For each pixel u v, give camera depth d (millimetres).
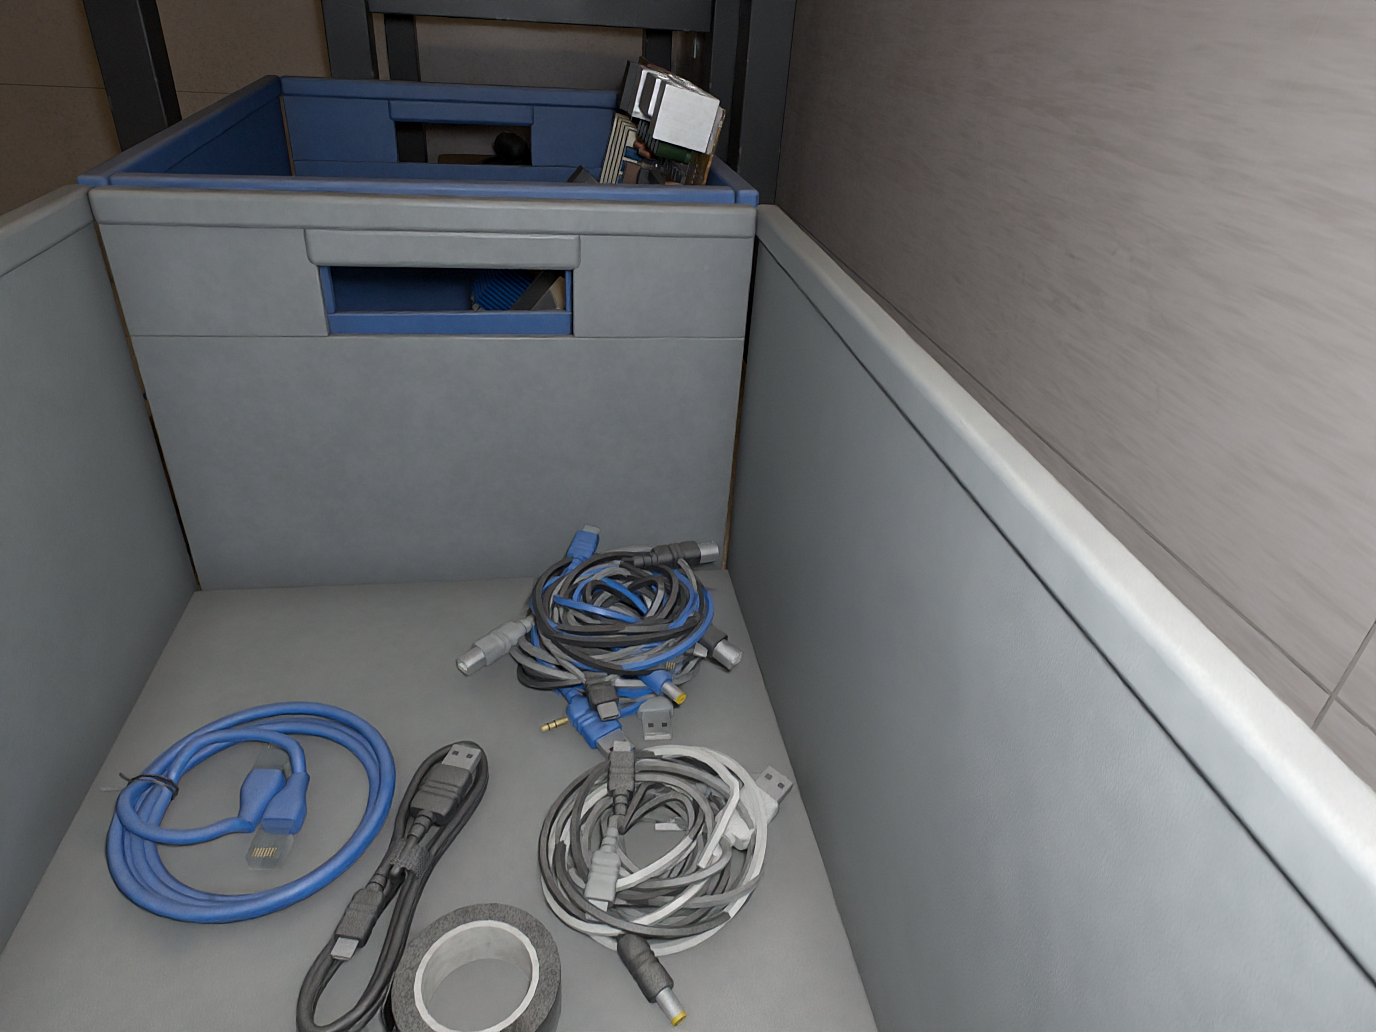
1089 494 426
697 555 421
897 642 259
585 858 318
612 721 380
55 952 289
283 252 375
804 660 354
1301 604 312
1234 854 133
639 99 523
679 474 463
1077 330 430
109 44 674
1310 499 307
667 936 291
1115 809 161
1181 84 357
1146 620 148
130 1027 271
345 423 419
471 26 1345
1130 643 151
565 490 457
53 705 323
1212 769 133
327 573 461
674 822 341
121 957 289
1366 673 289
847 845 309
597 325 413
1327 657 303
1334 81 291
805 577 350
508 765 368
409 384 414
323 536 450
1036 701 186
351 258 379
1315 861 115
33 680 311
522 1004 267
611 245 395
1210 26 341
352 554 458
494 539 466
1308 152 302
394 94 706
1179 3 356
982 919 212
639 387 433
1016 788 195
